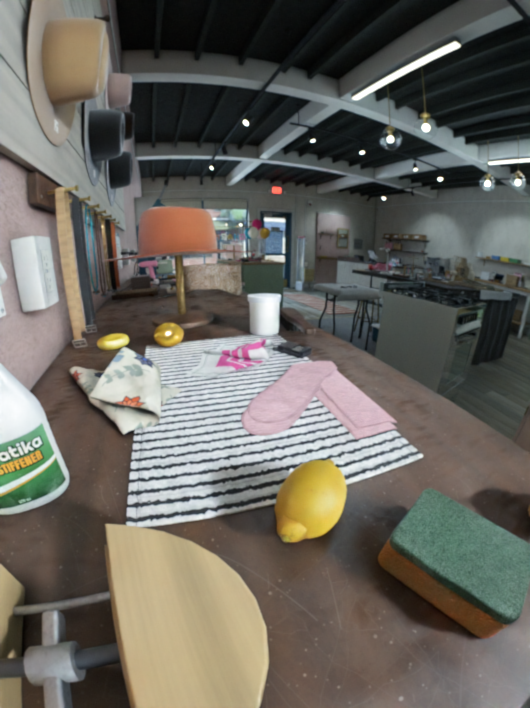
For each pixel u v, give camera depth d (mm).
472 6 558
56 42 276
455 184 4409
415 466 230
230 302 981
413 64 1186
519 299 3876
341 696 80
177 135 3277
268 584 146
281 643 111
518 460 208
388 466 232
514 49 748
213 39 1422
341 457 250
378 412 310
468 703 56
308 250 7417
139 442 280
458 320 1398
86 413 334
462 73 1265
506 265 4009
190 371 439
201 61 1623
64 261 492
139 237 622
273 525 189
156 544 131
